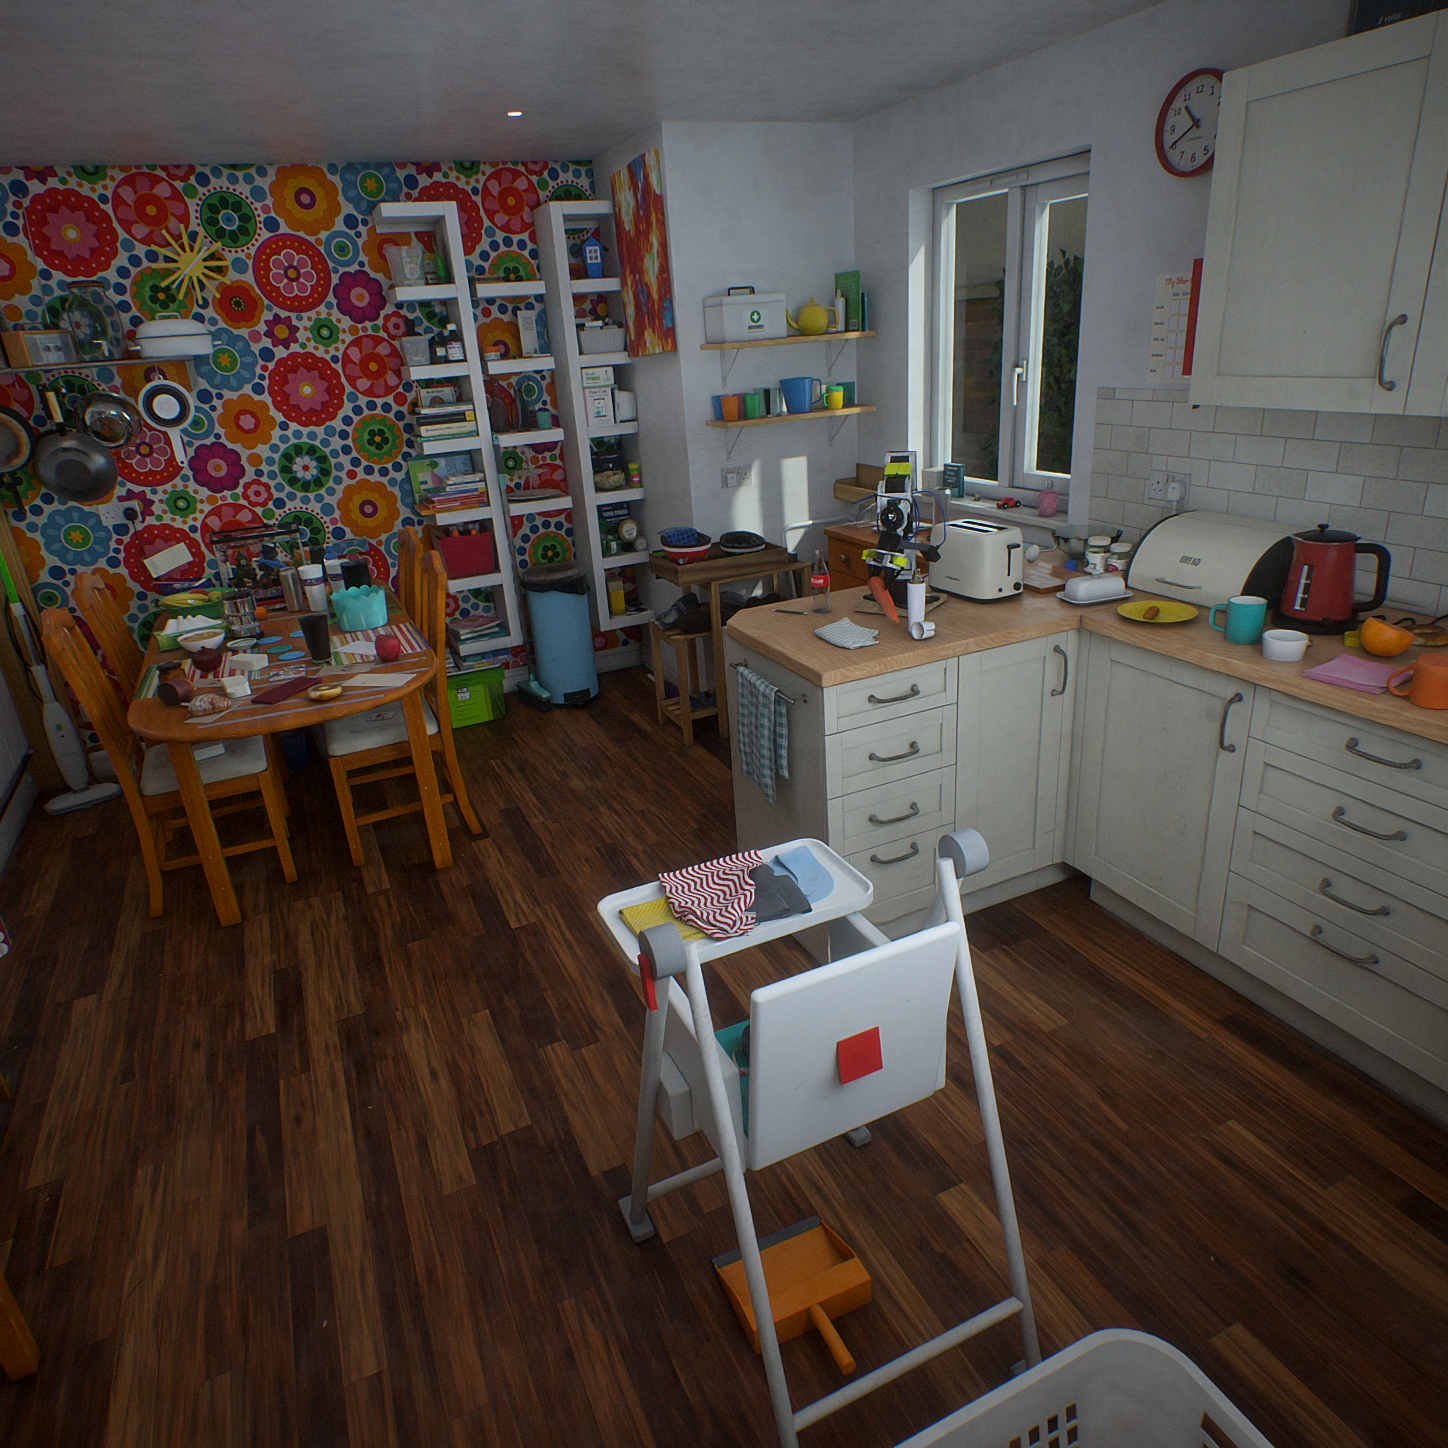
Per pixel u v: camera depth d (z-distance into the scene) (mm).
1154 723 2505
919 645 2447
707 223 3904
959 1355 1698
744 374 4167
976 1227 1931
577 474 4656
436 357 4218
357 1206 2085
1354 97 1990
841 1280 1778
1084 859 2846
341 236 4126
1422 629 2227
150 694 3021
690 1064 1563
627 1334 1777
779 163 3948
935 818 2663
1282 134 2137
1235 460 2765
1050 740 2752
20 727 4003
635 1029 2549
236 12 2198
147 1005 2794
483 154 4099
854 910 1759
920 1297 1803
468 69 2801
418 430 4308
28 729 4179
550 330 4546
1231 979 2525
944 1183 2033
